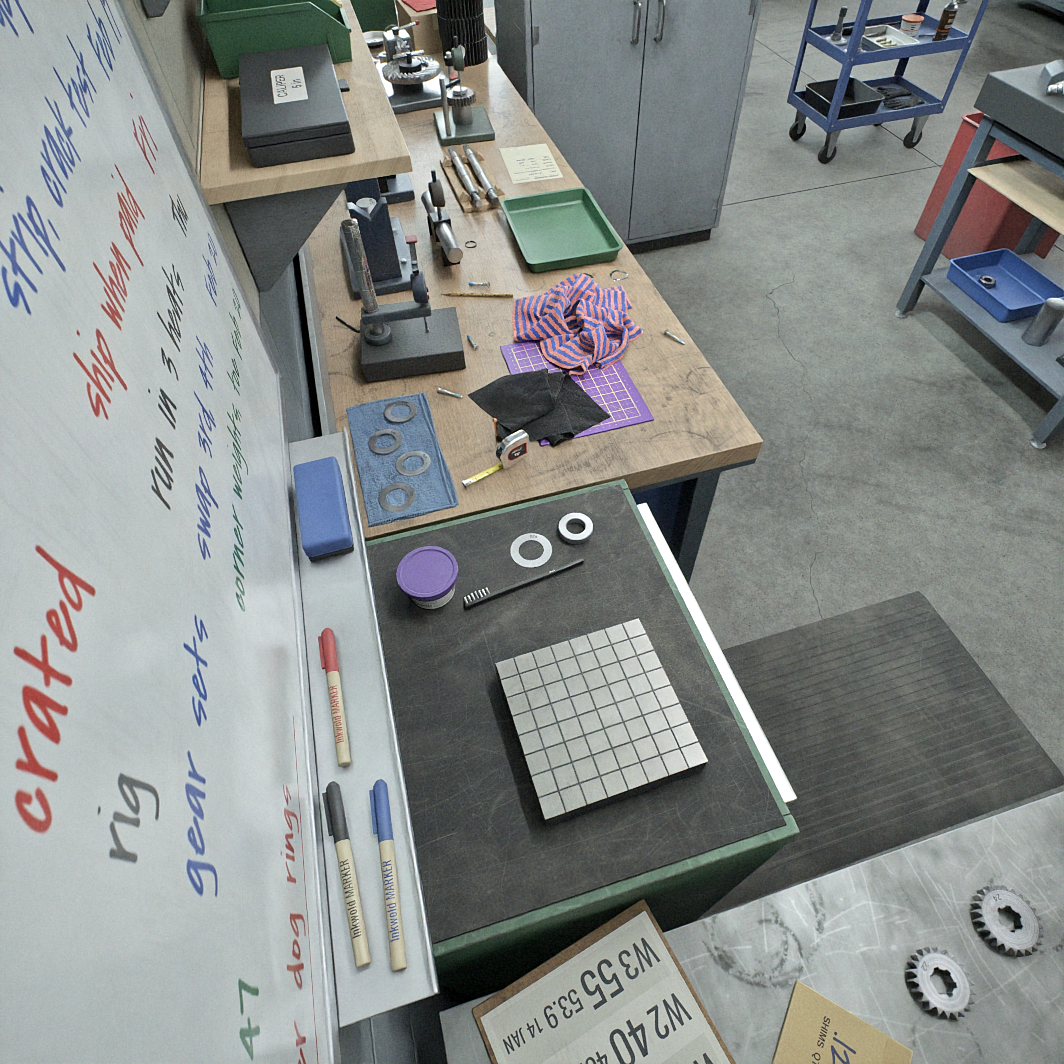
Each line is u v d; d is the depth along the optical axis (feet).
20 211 1.034
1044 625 6.389
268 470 2.276
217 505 1.636
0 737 0.713
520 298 4.793
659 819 2.500
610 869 2.402
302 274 4.626
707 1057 2.308
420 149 6.418
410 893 1.696
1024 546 6.948
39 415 0.944
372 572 3.220
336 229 5.555
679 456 3.873
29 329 0.974
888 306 9.515
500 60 9.068
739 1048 2.332
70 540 0.944
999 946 2.476
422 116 6.882
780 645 6.317
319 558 2.329
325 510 2.346
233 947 1.133
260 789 1.446
